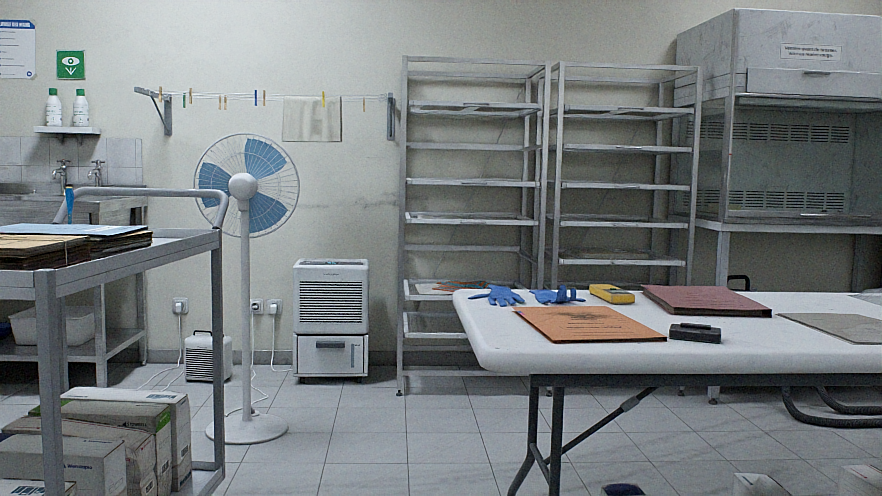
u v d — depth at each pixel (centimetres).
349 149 374.5
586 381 136.3
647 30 376.6
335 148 374.0
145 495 172.2
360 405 321.2
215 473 200.1
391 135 373.2
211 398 325.4
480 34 372.0
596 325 149.7
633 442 283.6
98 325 316.3
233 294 379.1
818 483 246.3
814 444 282.9
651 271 386.0
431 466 256.5
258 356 382.5
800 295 198.8
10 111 362.4
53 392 119.0
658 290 189.7
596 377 136.3
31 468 154.8
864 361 134.8
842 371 135.1
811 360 134.1
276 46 366.7
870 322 160.2
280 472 248.2
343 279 344.2
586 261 334.4
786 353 134.1
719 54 325.0
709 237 390.7
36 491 136.4
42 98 362.7
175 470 192.8
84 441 161.6
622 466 259.5
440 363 388.6
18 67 360.2
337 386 348.3
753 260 393.5
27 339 331.7
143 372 362.8
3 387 331.3
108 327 377.2
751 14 311.8
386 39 369.5
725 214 317.7
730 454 271.9
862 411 318.0
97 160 360.4
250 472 247.4
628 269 390.0
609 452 272.5
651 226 334.4
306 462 257.3
